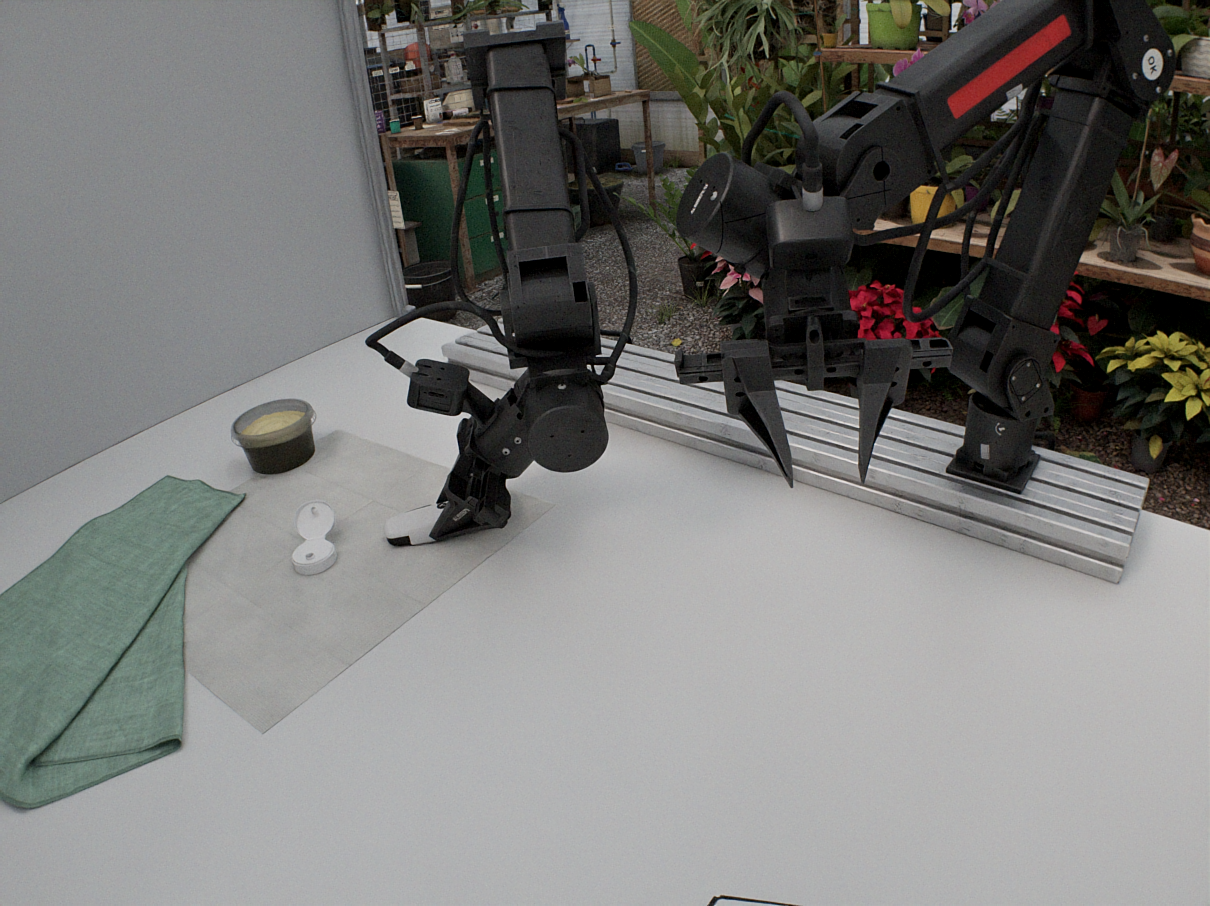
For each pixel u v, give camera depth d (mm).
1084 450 2445
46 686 585
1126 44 477
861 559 664
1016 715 501
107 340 948
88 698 576
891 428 767
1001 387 609
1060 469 678
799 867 429
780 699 542
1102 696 502
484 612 649
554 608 647
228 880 442
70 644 634
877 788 469
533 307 607
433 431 933
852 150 488
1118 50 479
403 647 620
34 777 509
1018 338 590
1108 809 425
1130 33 473
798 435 779
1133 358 2239
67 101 815
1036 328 590
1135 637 544
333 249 1178
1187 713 474
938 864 417
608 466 831
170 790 504
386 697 574
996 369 599
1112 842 406
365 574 705
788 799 470
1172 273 2138
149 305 980
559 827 469
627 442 870
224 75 961
